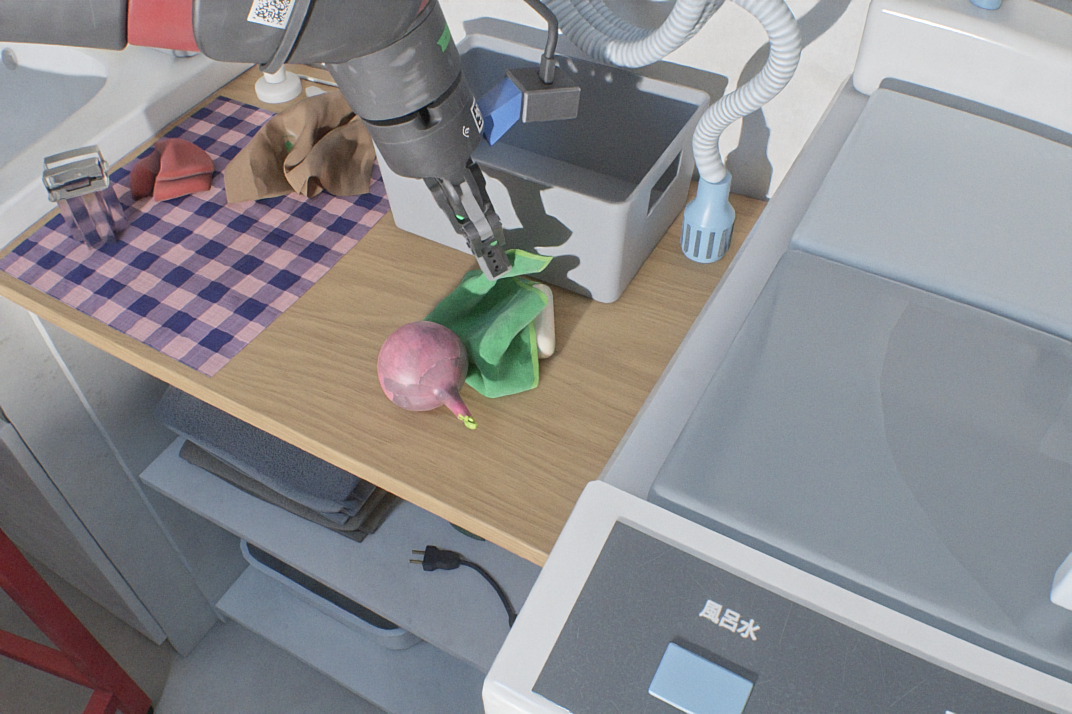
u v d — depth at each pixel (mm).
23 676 1385
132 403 1086
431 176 596
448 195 606
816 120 804
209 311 795
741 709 339
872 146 558
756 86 658
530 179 719
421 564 1042
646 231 782
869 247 494
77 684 1379
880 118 580
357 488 1005
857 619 351
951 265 482
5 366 918
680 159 789
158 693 1371
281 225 874
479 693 1295
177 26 363
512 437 691
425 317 767
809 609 355
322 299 803
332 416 711
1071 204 517
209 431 1039
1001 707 324
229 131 989
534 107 607
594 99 861
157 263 838
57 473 1037
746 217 865
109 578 1186
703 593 364
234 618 1390
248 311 793
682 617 361
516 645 366
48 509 1073
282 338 771
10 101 1217
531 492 656
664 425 443
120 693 1248
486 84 916
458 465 674
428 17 530
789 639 350
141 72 1012
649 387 722
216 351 761
